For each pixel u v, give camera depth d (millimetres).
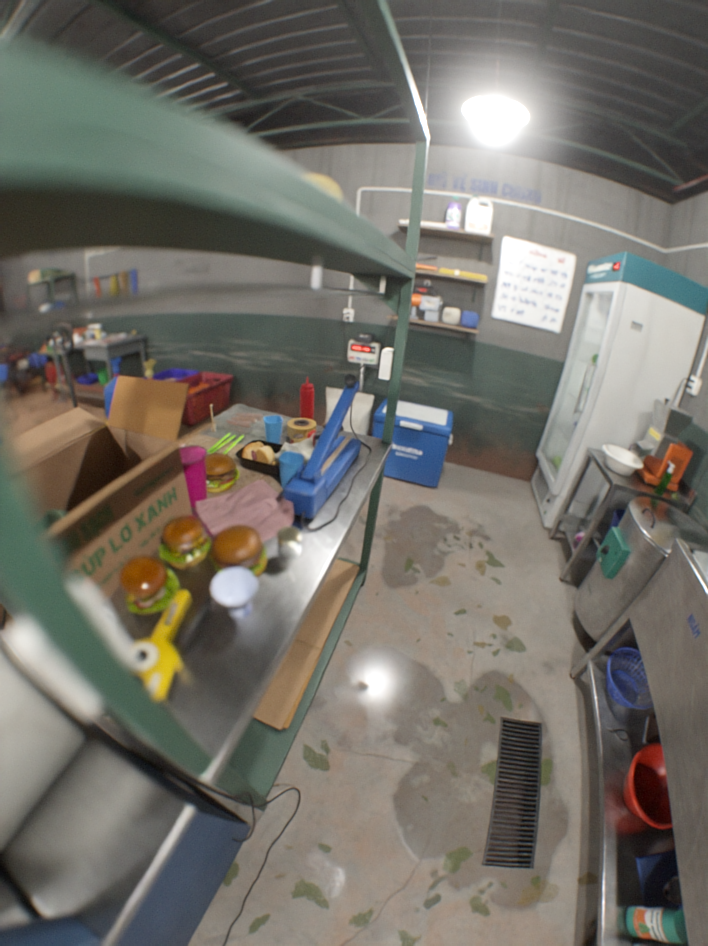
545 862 546
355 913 474
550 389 2341
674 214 1276
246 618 575
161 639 469
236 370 3232
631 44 502
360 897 522
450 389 2639
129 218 175
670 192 1868
